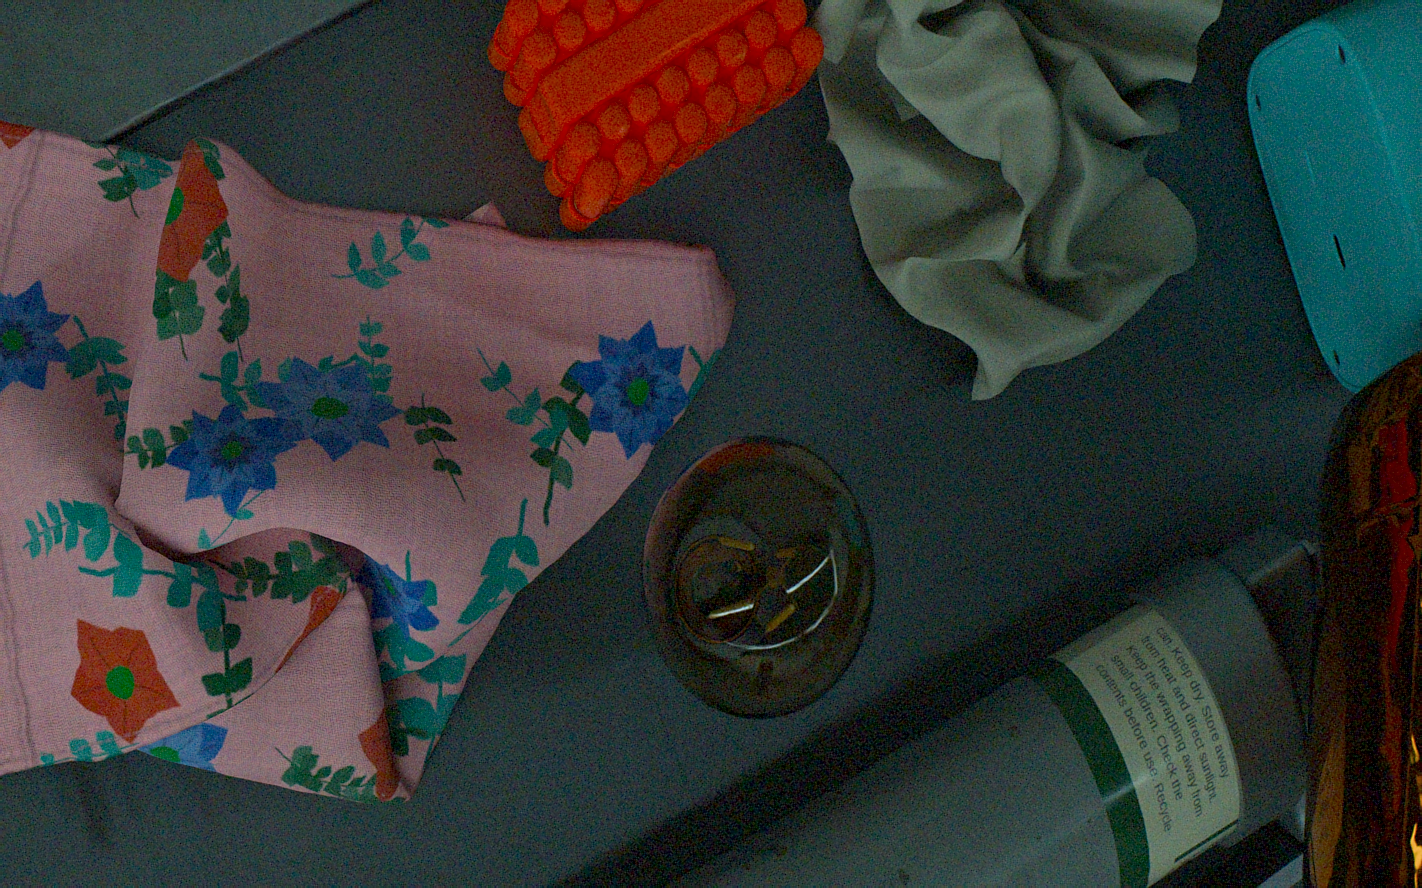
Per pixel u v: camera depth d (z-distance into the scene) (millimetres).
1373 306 793
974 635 829
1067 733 769
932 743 785
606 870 821
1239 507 833
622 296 821
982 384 822
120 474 799
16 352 820
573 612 828
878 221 838
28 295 828
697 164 842
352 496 785
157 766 823
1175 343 838
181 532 790
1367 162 775
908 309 825
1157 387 836
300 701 798
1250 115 838
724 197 841
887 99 834
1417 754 693
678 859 821
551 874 821
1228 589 776
